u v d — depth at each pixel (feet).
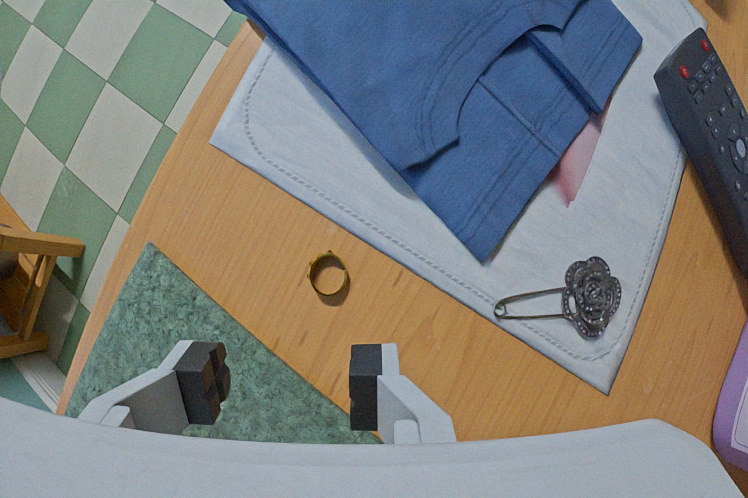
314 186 0.636
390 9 0.620
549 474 0.185
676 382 0.647
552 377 0.639
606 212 0.653
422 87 0.622
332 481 0.187
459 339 0.636
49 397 2.973
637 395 0.643
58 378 3.296
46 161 3.513
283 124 0.639
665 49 0.676
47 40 3.571
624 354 0.643
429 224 0.640
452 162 0.632
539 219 0.648
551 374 0.639
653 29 0.677
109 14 3.610
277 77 0.642
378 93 0.611
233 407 0.602
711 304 0.657
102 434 0.203
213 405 0.340
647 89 0.669
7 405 0.205
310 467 0.195
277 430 0.603
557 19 0.643
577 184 0.654
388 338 0.632
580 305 0.627
